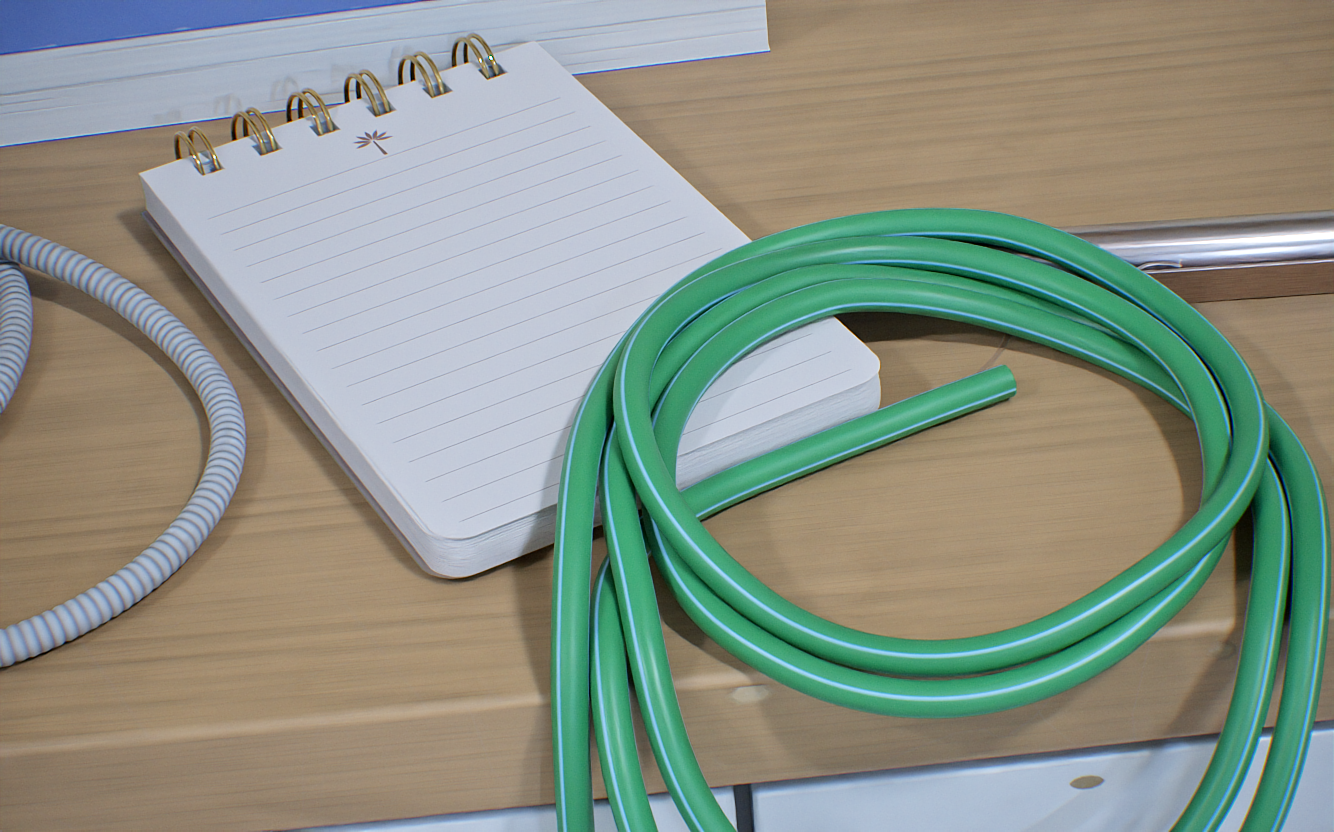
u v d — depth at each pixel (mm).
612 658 519
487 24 676
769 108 668
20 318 614
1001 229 593
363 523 564
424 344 585
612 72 685
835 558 546
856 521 554
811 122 662
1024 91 666
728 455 560
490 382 575
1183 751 542
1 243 627
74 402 600
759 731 530
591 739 528
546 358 580
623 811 513
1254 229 597
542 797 535
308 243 614
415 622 540
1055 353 590
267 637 540
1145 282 582
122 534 566
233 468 571
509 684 525
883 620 532
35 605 551
